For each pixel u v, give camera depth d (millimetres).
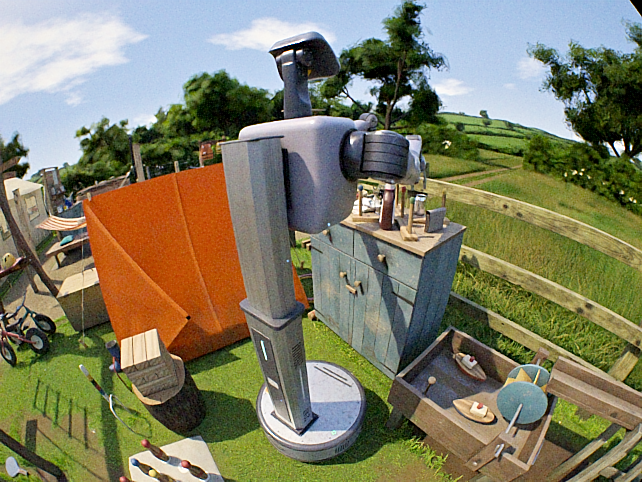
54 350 1374
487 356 940
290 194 559
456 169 8478
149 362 878
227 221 1795
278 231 534
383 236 1046
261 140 438
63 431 742
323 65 533
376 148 464
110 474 640
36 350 1220
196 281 1623
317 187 507
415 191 1503
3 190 1501
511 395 604
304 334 1785
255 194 479
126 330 1294
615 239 489
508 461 441
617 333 469
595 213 3782
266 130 534
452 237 1012
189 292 1587
